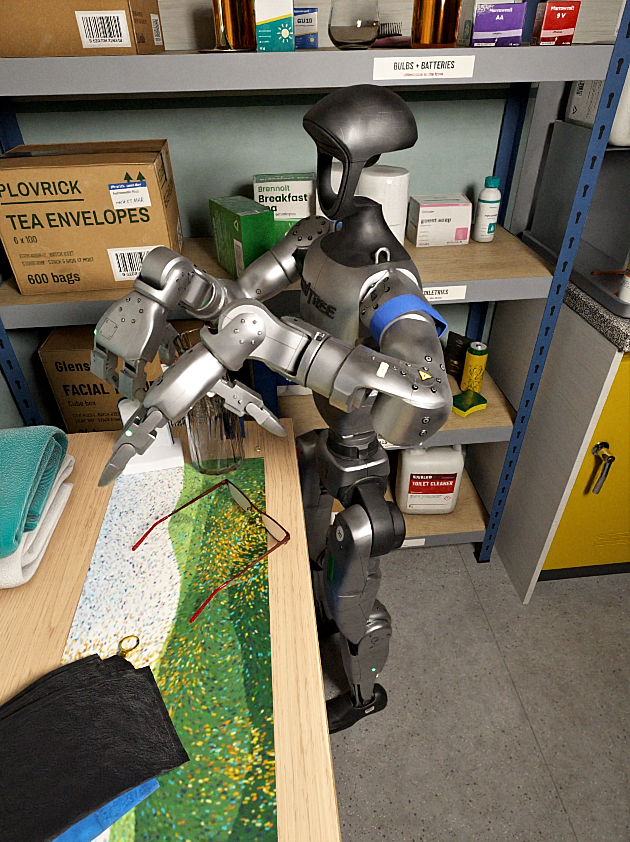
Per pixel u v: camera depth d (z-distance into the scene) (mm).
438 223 1258
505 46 909
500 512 1549
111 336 669
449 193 1396
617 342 1042
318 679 528
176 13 1118
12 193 971
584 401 1171
